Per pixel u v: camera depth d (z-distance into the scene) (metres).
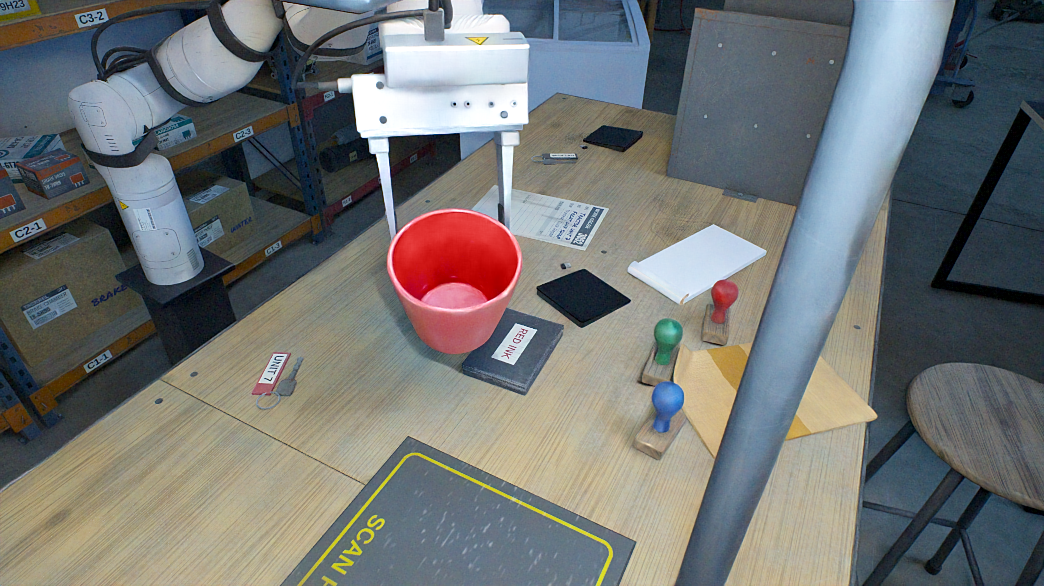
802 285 0.195
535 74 2.319
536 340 0.777
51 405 1.857
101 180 1.832
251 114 2.253
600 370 0.763
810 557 0.573
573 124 1.380
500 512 0.601
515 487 0.624
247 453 0.656
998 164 2.192
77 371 1.902
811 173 0.182
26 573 0.549
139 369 2.080
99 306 2.004
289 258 2.614
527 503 0.609
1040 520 1.678
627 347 0.798
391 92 0.478
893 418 1.959
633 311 0.856
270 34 0.779
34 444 1.827
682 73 4.623
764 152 1.073
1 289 1.744
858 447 0.675
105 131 0.881
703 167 1.139
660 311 0.857
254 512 0.601
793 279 0.196
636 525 0.596
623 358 0.781
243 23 0.750
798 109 1.012
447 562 0.560
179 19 2.387
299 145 2.436
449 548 0.571
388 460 0.648
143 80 0.902
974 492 1.746
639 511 0.608
